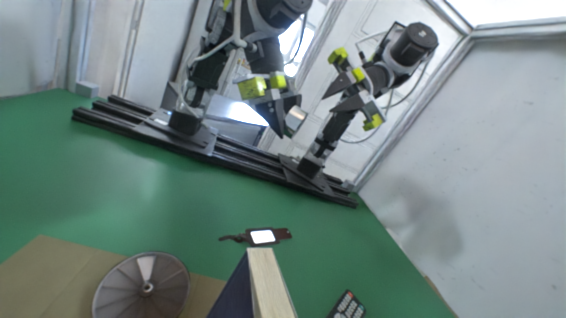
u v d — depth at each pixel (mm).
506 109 600
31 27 456
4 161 333
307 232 540
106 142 480
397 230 775
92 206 337
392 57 363
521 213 503
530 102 564
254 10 245
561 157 475
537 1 1379
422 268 644
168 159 532
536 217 477
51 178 345
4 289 218
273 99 271
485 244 541
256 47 272
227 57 493
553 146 489
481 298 506
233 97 4402
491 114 622
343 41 1219
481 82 681
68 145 421
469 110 679
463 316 523
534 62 572
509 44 646
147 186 425
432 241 638
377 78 369
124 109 585
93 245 290
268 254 198
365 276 499
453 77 762
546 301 425
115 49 1124
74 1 507
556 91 520
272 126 294
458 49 728
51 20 514
